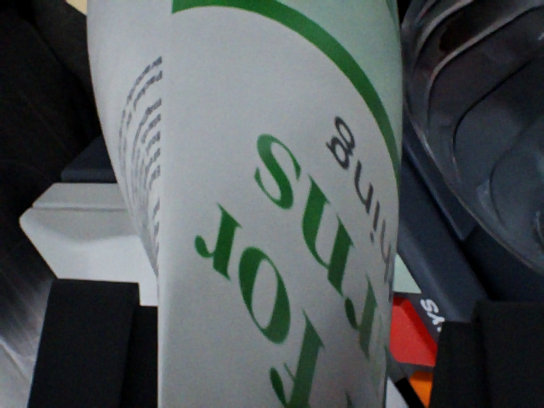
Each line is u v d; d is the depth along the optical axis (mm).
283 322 92
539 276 458
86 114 689
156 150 92
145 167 93
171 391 76
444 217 450
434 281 447
